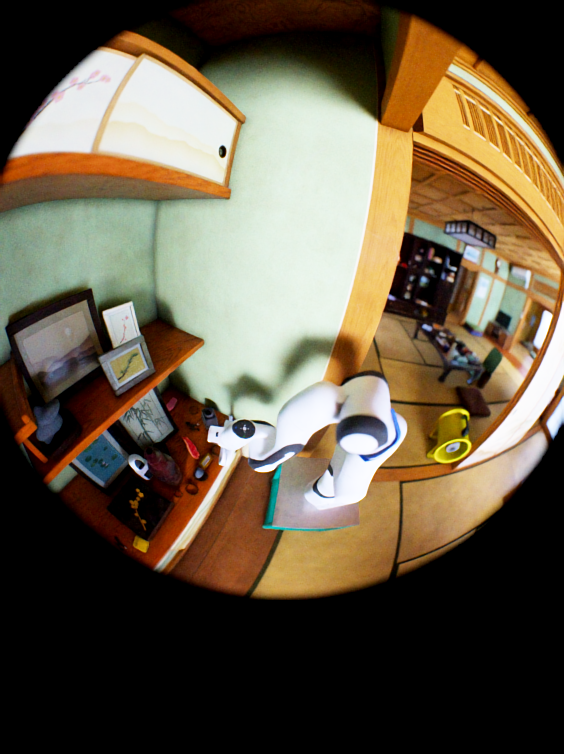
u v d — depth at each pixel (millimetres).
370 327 579
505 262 3337
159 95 185
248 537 421
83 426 214
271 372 731
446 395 1720
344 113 408
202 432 762
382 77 304
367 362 2442
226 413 908
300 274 594
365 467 322
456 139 294
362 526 478
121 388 389
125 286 615
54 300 292
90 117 92
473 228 1781
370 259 526
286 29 241
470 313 4237
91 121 100
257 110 466
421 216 4042
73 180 141
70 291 359
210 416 794
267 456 412
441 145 341
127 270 610
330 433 1349
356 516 371
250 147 516
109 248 499
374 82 325
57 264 290
